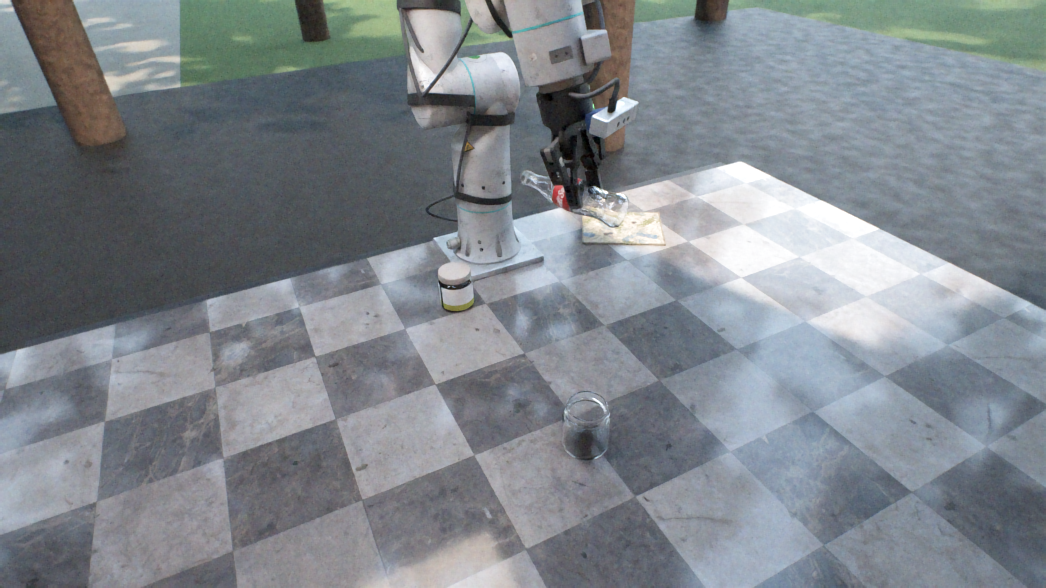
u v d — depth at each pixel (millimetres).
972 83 5260
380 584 743
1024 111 4642
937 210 3343
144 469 899
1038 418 931
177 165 4182
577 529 799
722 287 1248
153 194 3799
